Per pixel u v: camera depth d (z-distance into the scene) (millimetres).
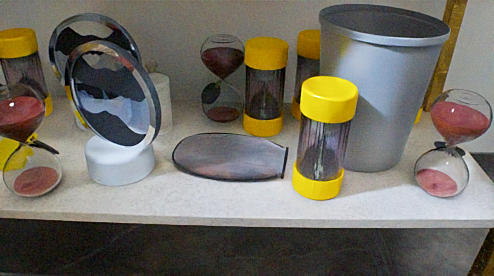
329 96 508
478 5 807
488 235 612
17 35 702
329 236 832
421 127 799
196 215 560
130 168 602
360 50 542
